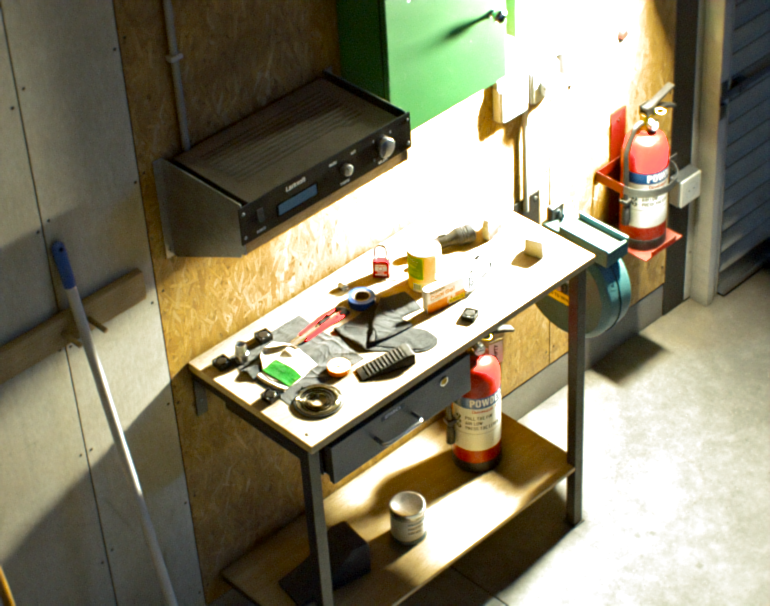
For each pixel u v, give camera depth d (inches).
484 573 192.22
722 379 213.14
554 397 212.28
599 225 185.84
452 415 189.03
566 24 185.20
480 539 184.68
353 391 162.99
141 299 158.44
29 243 148.23
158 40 148.80
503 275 174.35
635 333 219.63
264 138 156.11
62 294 153.05
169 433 169.43
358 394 162.66
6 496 158.21
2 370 150.65
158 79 150.56
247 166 153.07
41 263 150.02
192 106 154.46
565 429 208.14
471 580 191.73
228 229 151.54
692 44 202.34
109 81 146.98
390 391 162.75
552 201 196.26
